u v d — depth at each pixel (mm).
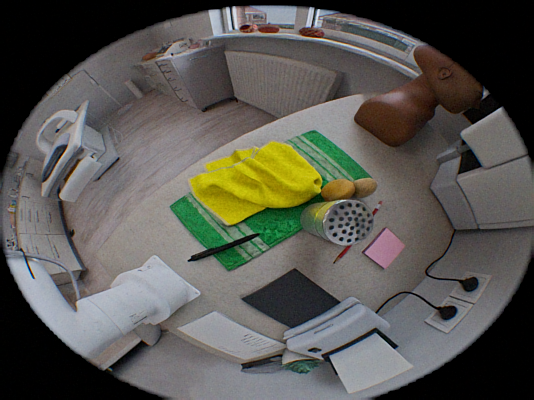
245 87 822
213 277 246
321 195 264
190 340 214
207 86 816
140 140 1112
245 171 247
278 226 256
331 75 384
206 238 252
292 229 255
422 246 254
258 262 251
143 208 263
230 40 322
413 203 269
